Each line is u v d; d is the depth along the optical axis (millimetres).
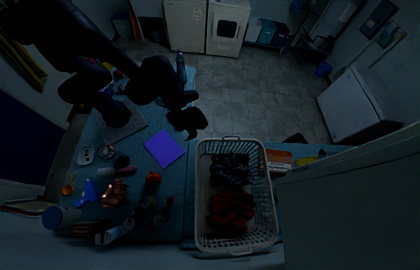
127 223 576
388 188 123
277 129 2124
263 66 2726
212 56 2649
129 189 738
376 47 1774
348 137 1890
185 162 841
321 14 2242
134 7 1932
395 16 1370
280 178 344
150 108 964
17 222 619
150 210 711
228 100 2232
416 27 1152
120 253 510
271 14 2505
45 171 1397
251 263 459
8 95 941
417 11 1102
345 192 176
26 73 1035
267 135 2055
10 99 965
